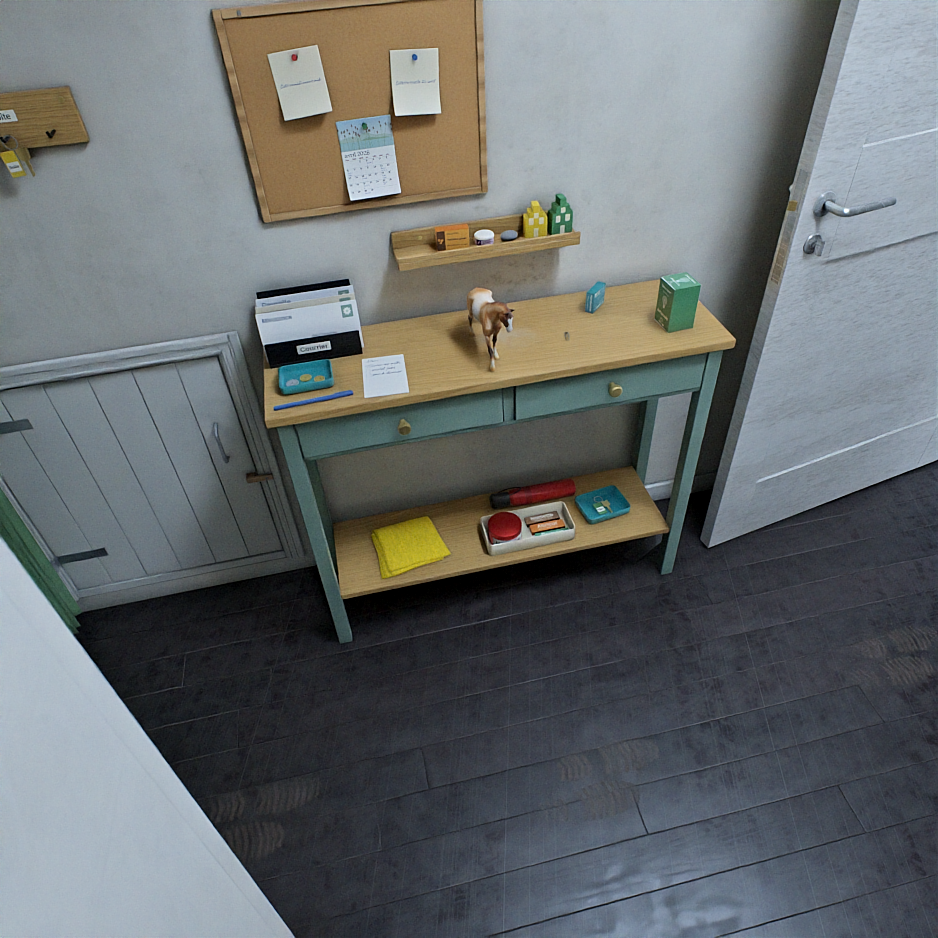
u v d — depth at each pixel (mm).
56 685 266
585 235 1624
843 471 2146
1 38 1161
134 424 1697
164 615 2041
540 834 1553
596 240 1638
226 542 2015
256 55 1246
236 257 1482
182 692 1855
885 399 2001
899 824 1532
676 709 1752
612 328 1571
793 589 1999
